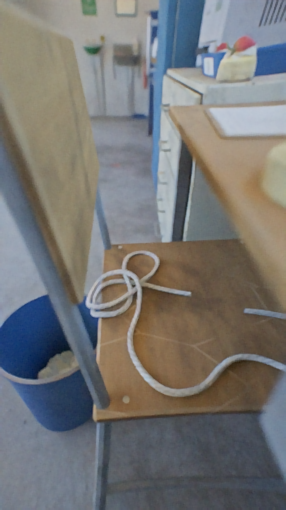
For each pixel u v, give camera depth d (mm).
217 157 276
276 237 151
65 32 4352
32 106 186
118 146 3251
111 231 1623
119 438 734
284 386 173
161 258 639
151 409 363
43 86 223
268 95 603
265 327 472
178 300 524
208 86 593
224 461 700
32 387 572
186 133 380
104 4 4194
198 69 1216
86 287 1213
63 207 224
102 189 2168
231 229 800
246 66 599
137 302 509
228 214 207
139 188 2182
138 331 464
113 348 438
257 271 597
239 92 599
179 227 692
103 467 454
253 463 702
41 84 218
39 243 204
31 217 192
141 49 4436
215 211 764
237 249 667
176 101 895
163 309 505
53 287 230
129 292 518
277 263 137
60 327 830
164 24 1325
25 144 163
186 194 639
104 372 405
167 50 1357
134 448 717
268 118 411
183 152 583
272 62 685
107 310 504
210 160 269
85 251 286
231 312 500
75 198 276
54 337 841
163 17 1382
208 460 700
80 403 680
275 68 694
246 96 603
